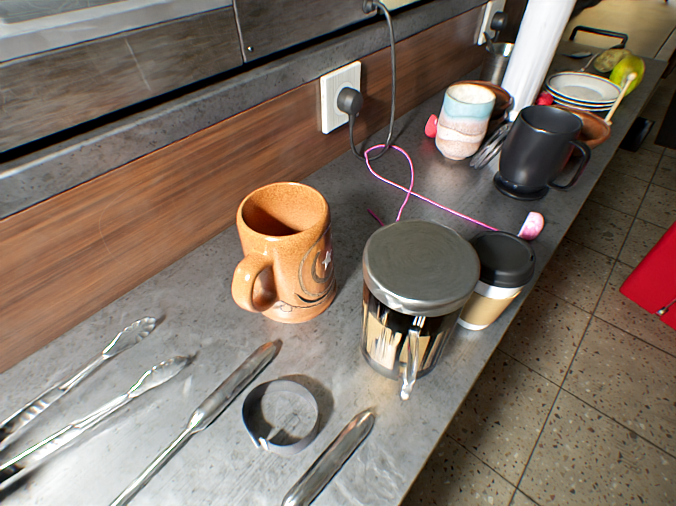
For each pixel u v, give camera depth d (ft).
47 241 1.098
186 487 0.969
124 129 1.115
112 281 1.335
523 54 2.065
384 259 0.903
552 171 1.648
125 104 1.099
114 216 1.222
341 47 1.665
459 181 1.913
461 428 3.858
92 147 1.068
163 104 1.213
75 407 1.112
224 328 1.303
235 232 1.644
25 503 0.944
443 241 0.946
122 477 0.985
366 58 1.841
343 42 1.663
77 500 0.949
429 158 2.063
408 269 0.880
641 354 4.446
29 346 1.212
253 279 1.024
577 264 5.452
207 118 1.313
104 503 0.945
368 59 1.857
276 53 1.545
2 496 0.955
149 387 1.122
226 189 1.544
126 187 1.205
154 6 1.034
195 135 1.309
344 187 1.876
